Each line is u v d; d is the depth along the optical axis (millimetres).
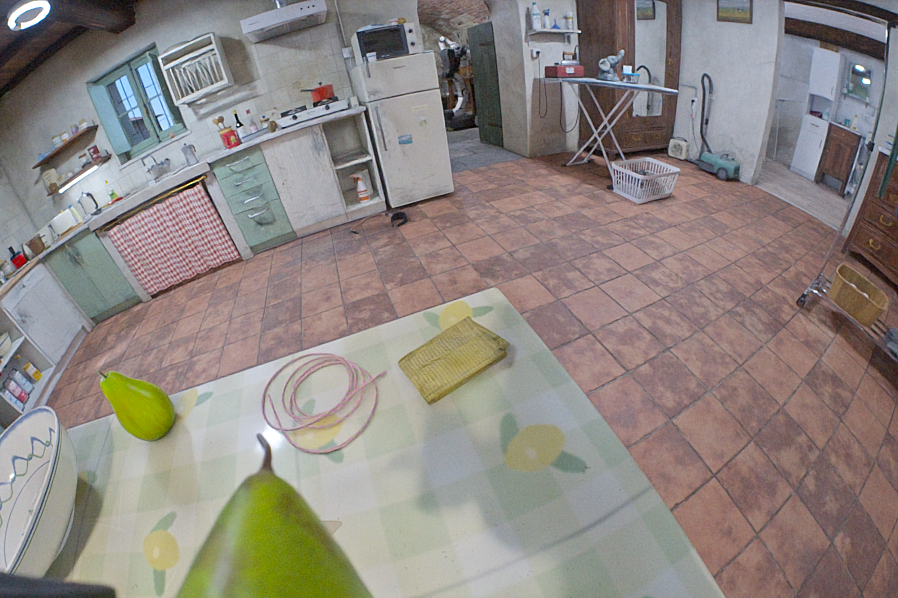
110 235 1864
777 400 795
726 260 1439
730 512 614
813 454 594
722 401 884
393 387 315
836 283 843
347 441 274
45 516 156
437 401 294
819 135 1832
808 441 634
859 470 447
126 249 2000
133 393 273
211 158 1877
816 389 743
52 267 1804
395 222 2423
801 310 1034
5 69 876
